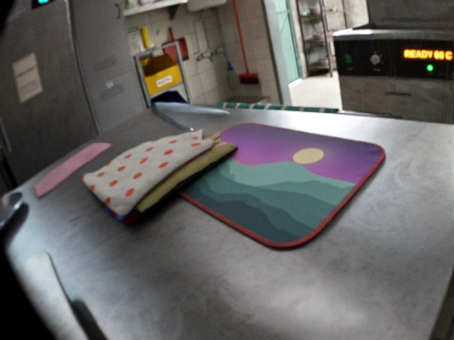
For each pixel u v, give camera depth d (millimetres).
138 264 193
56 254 197
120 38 1515
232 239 215
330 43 4722
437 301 132
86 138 1252
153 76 1802
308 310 148
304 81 4071
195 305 157
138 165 303
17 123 859
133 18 1950
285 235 207
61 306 110
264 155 330
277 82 2665
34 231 232
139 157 324
